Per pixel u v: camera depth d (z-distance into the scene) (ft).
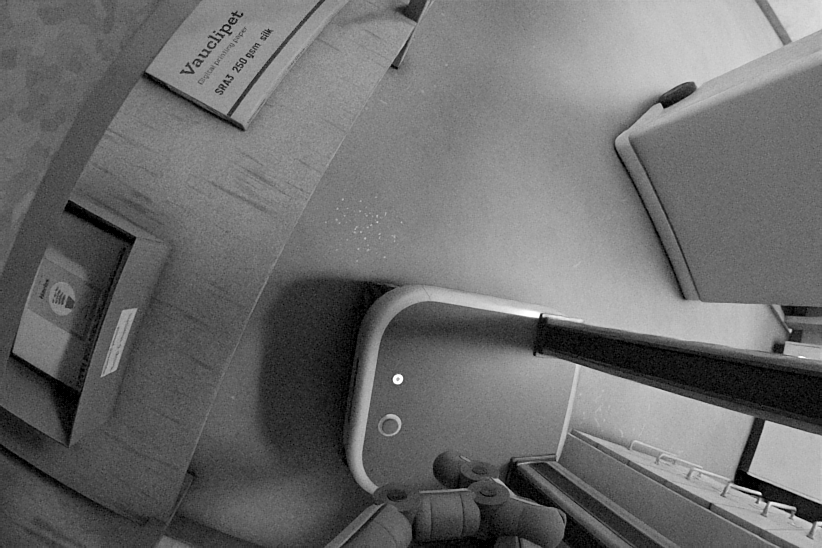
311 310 2.839
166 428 1.859
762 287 2.974
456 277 3.197
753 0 6.173
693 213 3.355
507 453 2.362
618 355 1.702
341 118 2.215
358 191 2.963
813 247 2.239
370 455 2.085
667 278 4.089
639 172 3.706
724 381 1.090
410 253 3.081
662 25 4.403
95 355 1.376
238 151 2.029
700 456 4.462
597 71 3.827
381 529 0.287
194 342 1.937
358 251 2.956
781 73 1.790
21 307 0.254
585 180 3.672
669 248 3.958
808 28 5.732
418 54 3.140
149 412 1.831
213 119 1.979
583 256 3.632
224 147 2.003
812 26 5.601
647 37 4.232
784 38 6.488
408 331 2.169
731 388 1.053
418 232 3.105
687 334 4.238
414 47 3.130
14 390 1.322
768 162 2.286
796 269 2.501
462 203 3.228
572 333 2.109
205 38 1.860
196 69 1.851
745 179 2.582
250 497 2.632
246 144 2.043
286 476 2.732
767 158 2.276
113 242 1.701
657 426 4.053
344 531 0.284
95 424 1.534
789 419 0.801
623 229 3.835
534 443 2.430
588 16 3.855
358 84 2.248
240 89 1.935
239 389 2.654
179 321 1.914
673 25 4.517
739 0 5.770
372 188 2.997
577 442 2.914
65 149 0.242
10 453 1.748
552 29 3.644
